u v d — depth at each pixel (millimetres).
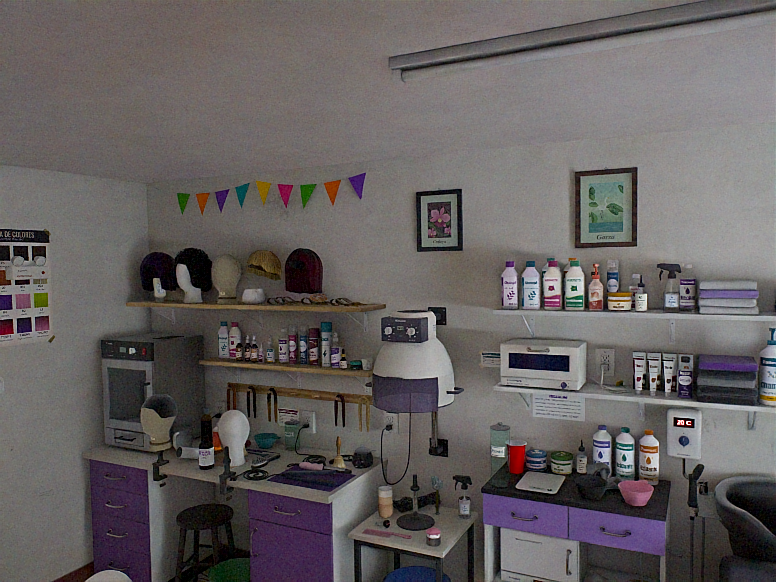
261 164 3303
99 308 3670
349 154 3041
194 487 3639
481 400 3044
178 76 1738
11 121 2239
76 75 1713
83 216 3569
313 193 3414
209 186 3741
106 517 3472
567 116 2303
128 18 1324
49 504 3396
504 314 2723
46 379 3375
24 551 3272
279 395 3568
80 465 3565
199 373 3710
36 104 2011
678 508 2672
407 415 3229
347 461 3249
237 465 3202
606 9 1317
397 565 3174
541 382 2677
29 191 3281
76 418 3540
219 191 3690
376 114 2224
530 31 1438
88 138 2559
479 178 2989
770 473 2511
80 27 1370
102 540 3497
